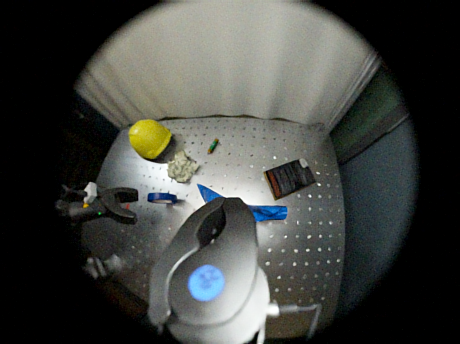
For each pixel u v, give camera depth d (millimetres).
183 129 603
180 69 358
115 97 460
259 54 302
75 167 1342
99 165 1656
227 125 579
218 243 68
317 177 432
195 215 97
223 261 55
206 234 94
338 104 373
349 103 326
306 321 214
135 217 267
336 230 340
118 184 511
